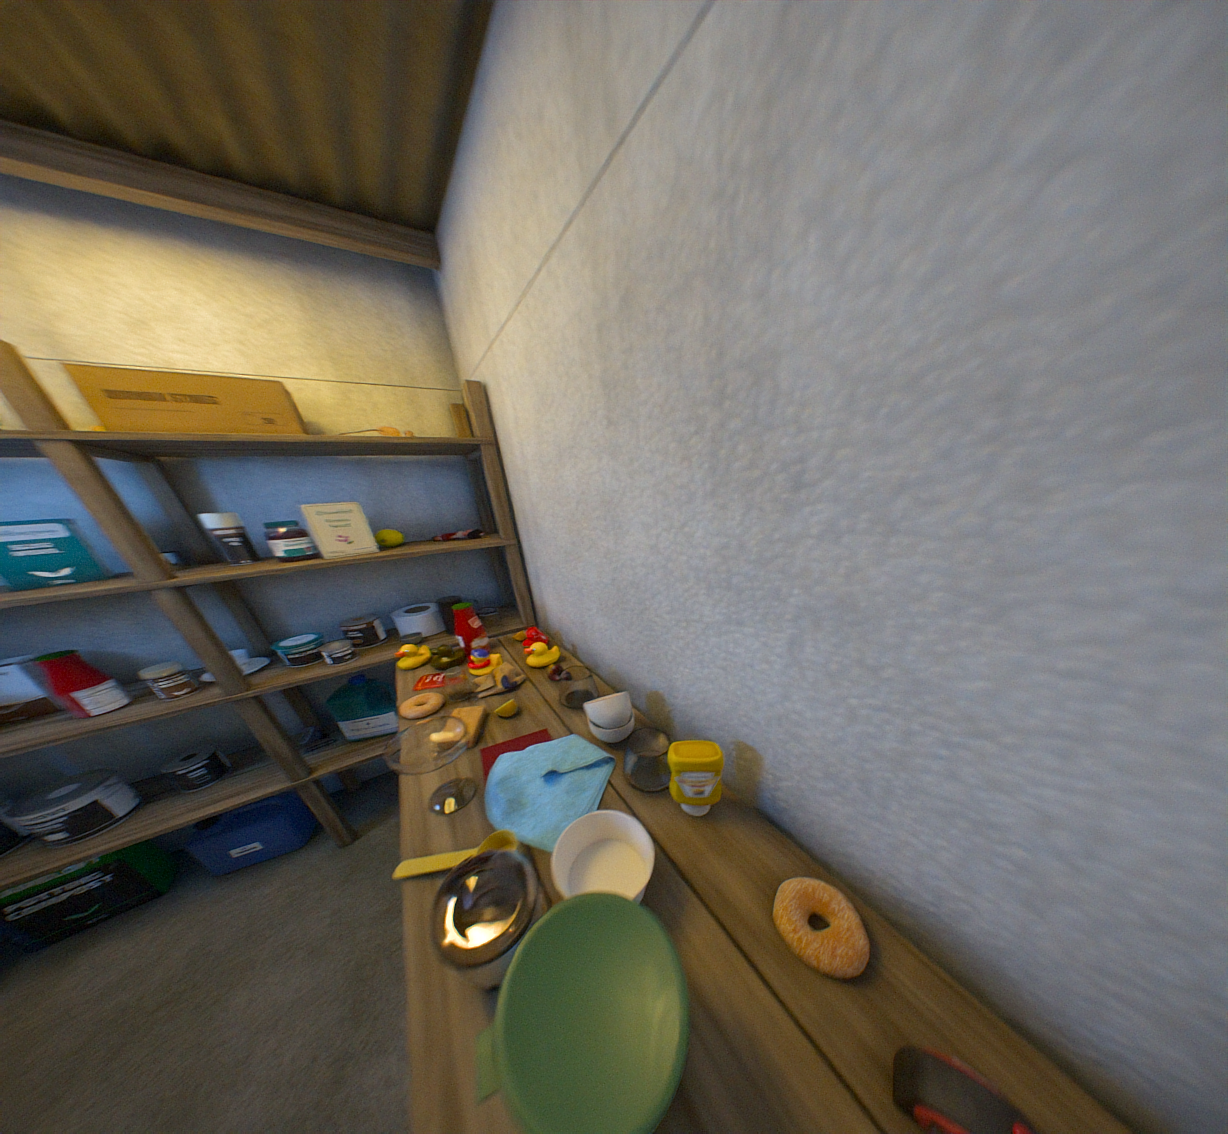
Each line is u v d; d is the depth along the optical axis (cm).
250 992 81.9
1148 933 21.6
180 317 82.7
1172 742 18.6
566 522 76.9
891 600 27.8
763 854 43.7
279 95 56.2
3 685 78.7
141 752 104.6
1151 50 13.9
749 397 32.5
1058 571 20.1
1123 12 14.1
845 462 27.5
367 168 70.7
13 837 85.4
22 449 69.1
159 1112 66.1
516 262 60.2
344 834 113.8
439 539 117.0
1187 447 15.8
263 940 91.6
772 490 33.4
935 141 19.0
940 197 19.5
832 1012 30.5
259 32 47.8
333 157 67.3
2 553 71.1
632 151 34.7
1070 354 17.6
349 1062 70.7
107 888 96.0
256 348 90.2
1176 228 14.5
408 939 37.3
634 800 52.3
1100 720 20.5
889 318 22.8
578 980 26.2
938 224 19.8
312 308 92.9
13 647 86.2
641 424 46.2
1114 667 19.5
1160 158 14.4
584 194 42.0
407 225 87.5
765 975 33.0
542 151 45.8
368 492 111.8
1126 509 17.6
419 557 125.4
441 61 51.4
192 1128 64.2
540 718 72.6
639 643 65.8
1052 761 22.8
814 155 23.4
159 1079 70.0
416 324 104.4
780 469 32.1
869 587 28.9
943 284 20.4
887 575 27.5
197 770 99.1
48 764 95.7
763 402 31.5
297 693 116.5
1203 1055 21.2
